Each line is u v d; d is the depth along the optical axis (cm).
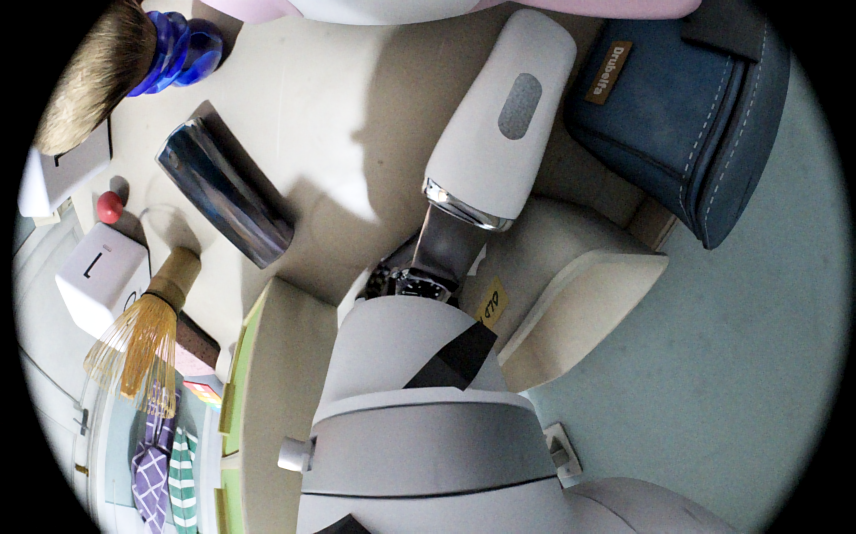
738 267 11.2
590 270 20.9
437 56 9.3
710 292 14.3
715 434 9.9
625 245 12.3
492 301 16.2
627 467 18.8
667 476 13.2
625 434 21.0
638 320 22.7
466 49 9.3
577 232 11.8
